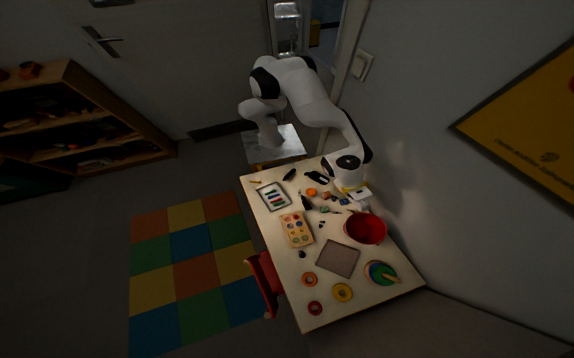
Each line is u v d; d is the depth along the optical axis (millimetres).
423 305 622
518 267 379
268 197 864
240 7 940
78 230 1338
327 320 620
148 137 1374
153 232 1308
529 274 366
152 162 1684
